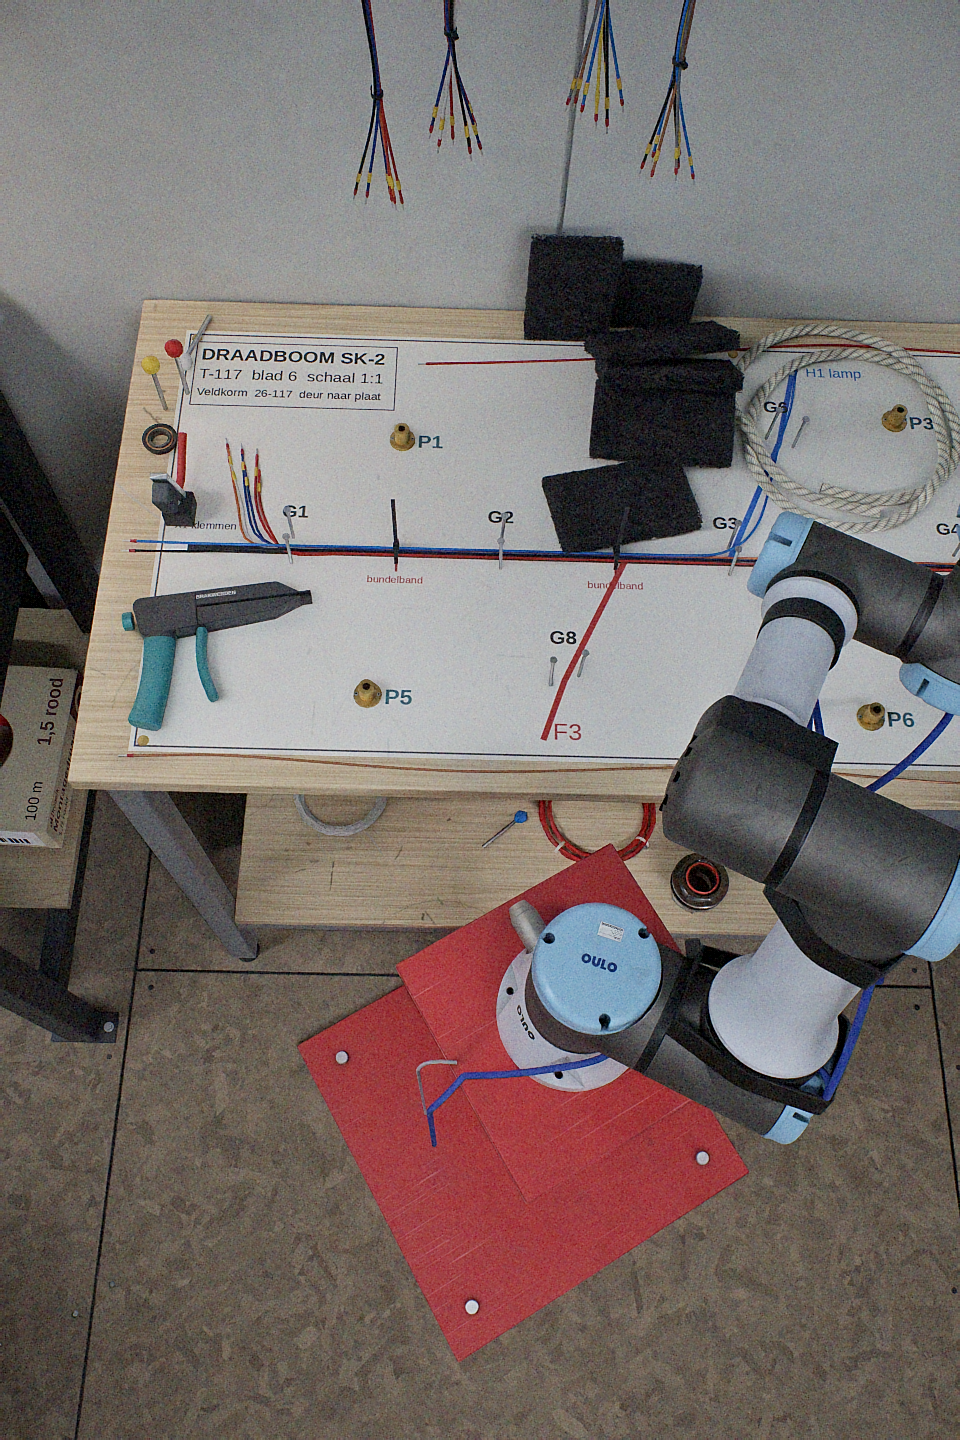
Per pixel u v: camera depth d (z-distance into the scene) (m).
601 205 1.175
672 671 1.141
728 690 1.134
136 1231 1.731
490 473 1.221
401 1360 1.676
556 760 1.103
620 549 1.191
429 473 1.220
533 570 1.179
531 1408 1.657
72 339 1.365
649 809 1.736
